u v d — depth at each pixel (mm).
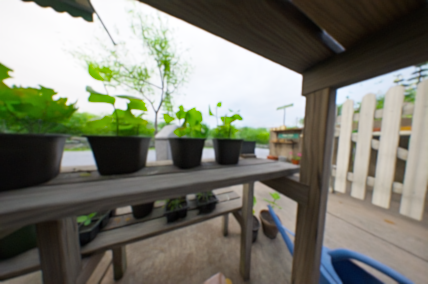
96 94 136
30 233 230
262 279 377
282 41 134
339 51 155
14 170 109
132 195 113
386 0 92
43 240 170
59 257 179
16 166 109
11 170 107
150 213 365
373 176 1298
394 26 108
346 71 140
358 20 108
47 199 96
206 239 528
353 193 857
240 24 115
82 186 123
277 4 99
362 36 125
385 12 101
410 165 625
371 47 121
